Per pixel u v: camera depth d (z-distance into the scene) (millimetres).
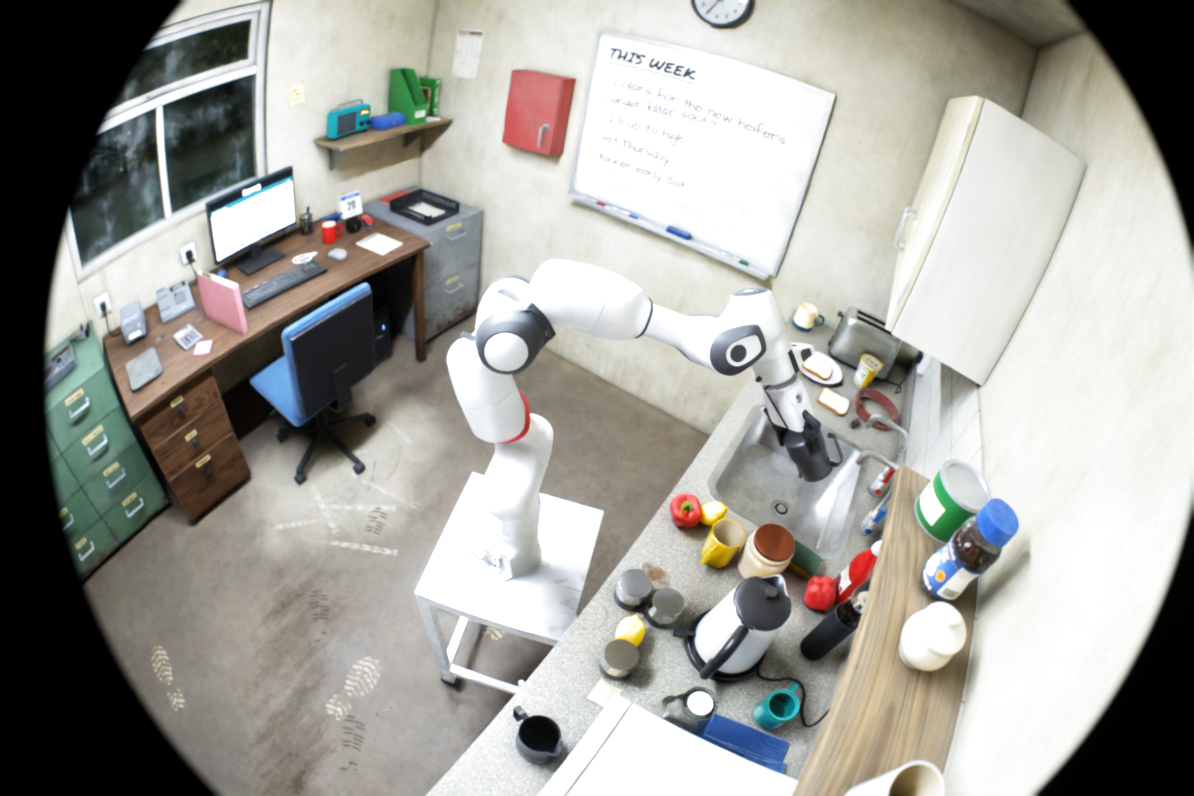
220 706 1190
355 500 2118
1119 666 240
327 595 1738
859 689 510
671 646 1029
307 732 1277
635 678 958
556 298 831
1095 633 309
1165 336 358
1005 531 521
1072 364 631
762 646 906
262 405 2373
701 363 1007
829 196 1966
